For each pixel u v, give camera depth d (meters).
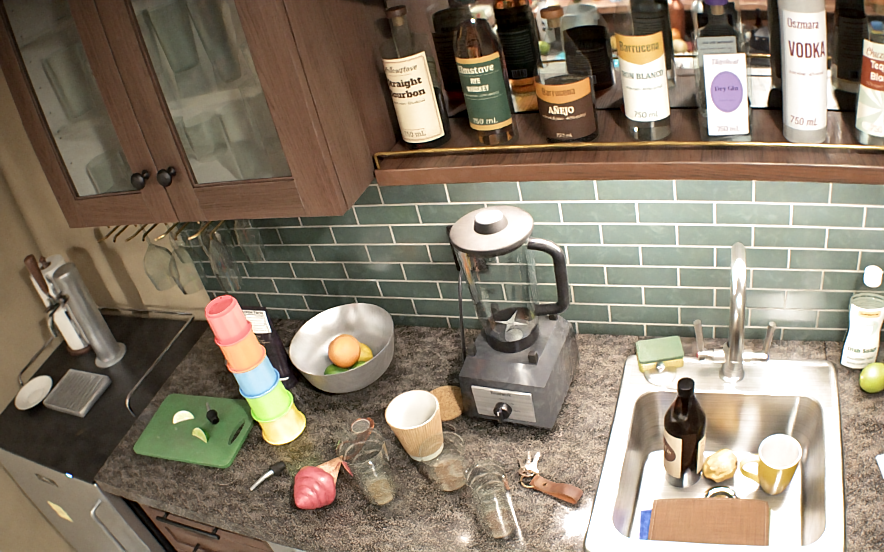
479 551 1.147
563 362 1.357
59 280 1.719
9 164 1.879
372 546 1.199
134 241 1.879
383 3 1.218
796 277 1.277
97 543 1.847
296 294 1.765
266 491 1.355
